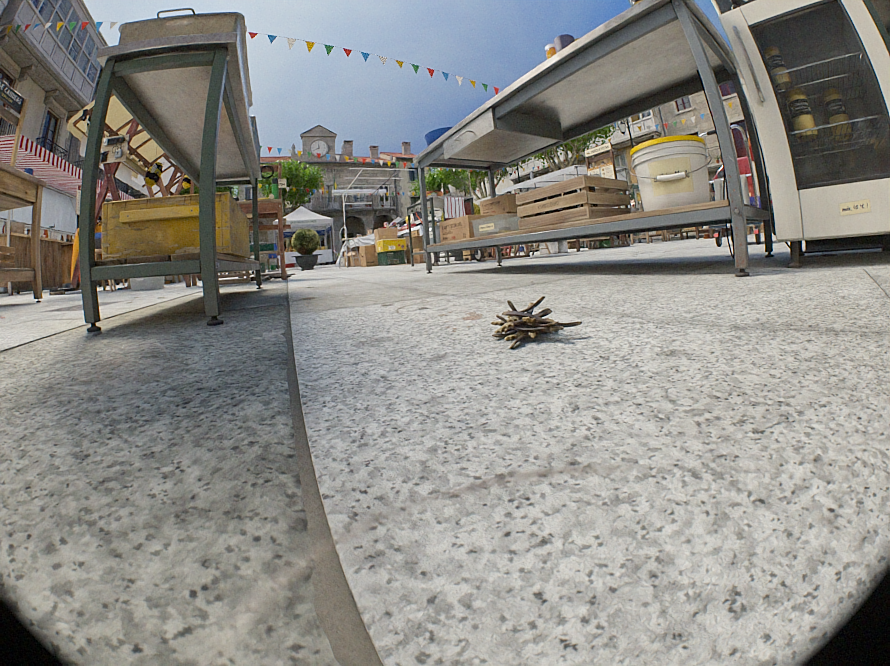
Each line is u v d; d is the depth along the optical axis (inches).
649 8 26.91
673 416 6.33
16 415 3.94
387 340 18.49
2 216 99.97
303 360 14.95
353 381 12.02
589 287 32.41
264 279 119.07
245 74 38.52
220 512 4.17
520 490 5.12
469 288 43.45
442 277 70.07
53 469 3.02
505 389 10.24
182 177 189.35
